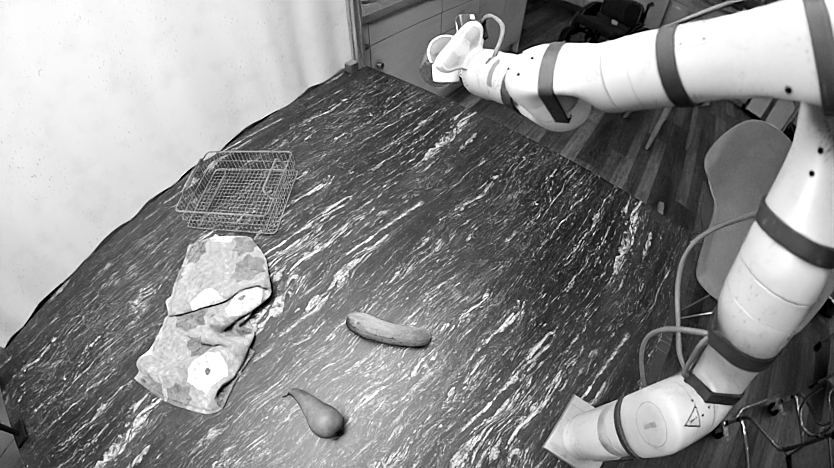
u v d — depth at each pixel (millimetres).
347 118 1120
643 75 242
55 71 529
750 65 158
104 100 673
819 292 167
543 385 647
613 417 418
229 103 1006
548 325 720
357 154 1020
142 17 635
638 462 1153
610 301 746
